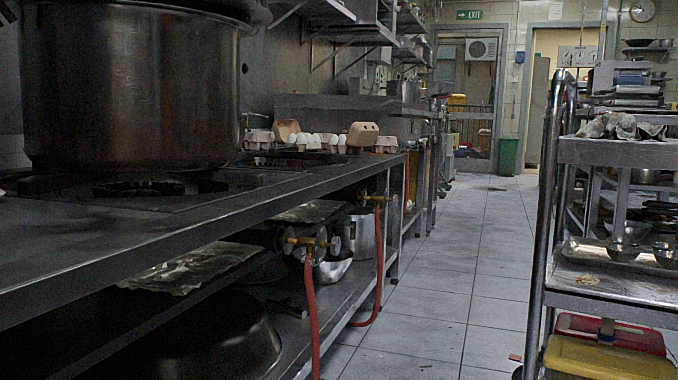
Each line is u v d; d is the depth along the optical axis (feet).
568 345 3.410
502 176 23.140
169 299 2.749
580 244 4.124
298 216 5.056
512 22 23.143
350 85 11.919
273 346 3.934
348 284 5.811
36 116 3.021
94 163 2.967
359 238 6.726
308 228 4.590
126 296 2.772
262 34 8.065
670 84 21.610
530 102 26.990
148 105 2.971
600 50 15.041
